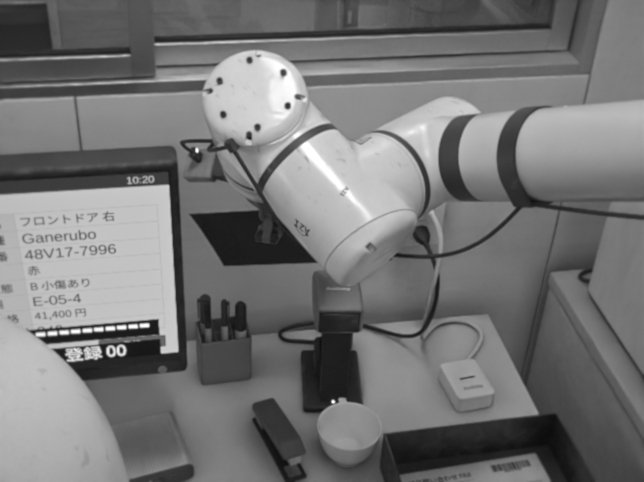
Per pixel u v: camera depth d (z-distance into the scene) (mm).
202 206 1432
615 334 1486
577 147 812
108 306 1237
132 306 1244
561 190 842
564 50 1448
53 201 1132
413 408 1448
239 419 1414
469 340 1581
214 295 1534
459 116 939
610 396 1438
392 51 1390
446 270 1594
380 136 934
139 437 1335
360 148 912
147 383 1467
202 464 1342
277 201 898
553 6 1406
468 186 912
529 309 1682
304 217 881
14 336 326
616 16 1375
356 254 860
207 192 1419
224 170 1000
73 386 329
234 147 883
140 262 1206
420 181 923
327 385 1417
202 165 1081
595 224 1596
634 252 1396
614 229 1450
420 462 1357
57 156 1131
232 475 1328
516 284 1642
